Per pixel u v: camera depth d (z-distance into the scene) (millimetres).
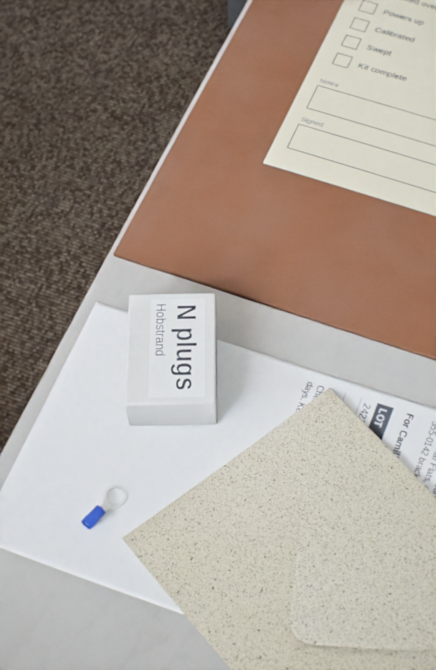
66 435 707
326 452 692
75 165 1726
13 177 1720
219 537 675
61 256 1659
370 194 771
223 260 753
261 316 738
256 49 827
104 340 734
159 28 1835
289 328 734
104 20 1847
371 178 776
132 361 701
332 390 712
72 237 1672
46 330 1608
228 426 706
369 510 676
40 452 702
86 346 732
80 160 1729
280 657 643
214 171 783
